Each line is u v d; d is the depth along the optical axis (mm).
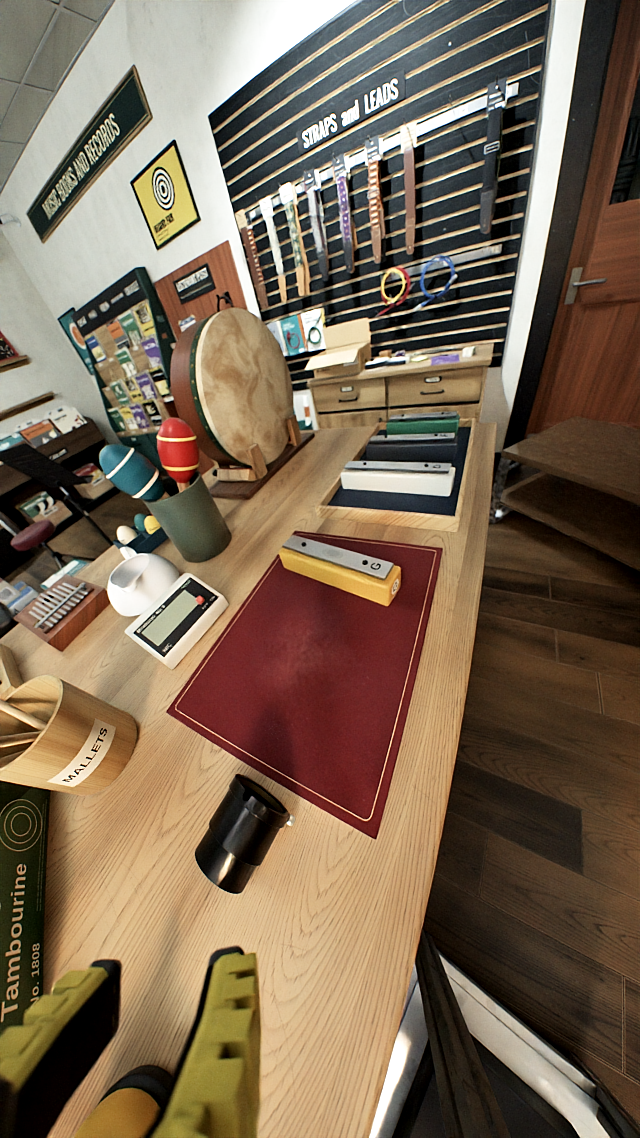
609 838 663
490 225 1208
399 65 998
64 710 252
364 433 853
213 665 380
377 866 210
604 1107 342
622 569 1201
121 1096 134
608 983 502
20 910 211
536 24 788
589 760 788
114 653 444
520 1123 321
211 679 365
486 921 623
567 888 624
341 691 315
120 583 529
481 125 1031
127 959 197
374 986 165
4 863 222
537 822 727
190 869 233
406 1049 446
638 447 1114
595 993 498
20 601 1747
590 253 1197
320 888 208
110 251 2183
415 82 1017
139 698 373
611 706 866
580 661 989
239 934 197
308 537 534
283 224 1599
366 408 1824
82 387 3414
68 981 82
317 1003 165
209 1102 50
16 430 2929
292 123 1264
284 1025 160
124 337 2627
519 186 1111
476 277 1403
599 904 589
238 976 83
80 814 283
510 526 1561
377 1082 136
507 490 1543
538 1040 419
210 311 2191
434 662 317
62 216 2103
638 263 1141
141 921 213
